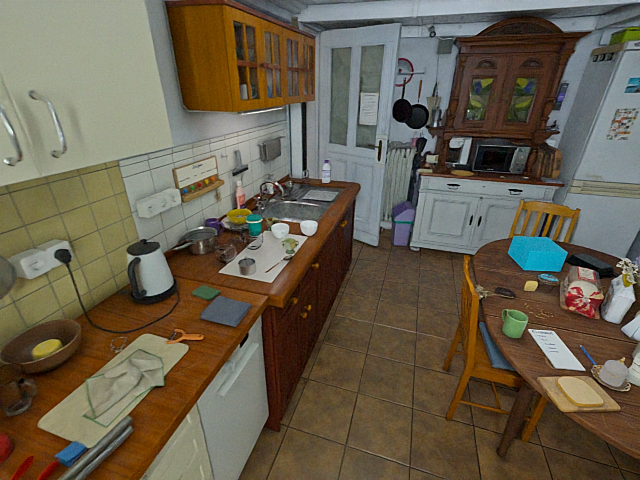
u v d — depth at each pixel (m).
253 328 1.333
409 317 2.610
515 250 1.964
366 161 3.417
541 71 2.832
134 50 0.934
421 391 1.987
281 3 2.130
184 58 1.479
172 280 1.348
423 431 1.762
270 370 1.544
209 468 1.148
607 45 2.863
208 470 1.143
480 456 1.653
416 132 3.613
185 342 1.095
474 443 1.710
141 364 0.974
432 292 2.927
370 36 2.950
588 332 1.410
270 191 2.541
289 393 1.764
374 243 3.707
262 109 1.854
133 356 1.033
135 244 1.266
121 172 1.298
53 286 1.113
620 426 1.029
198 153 1.727
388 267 3.316
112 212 1.285
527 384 1.419
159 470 0.883
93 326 1.164
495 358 1.621
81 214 1.168
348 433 1.748
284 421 1.803
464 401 1.733
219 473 1.242
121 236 1.341
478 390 2.001
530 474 1.584
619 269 1.891
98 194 1.219
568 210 2.494
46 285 1.091
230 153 2.017
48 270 1.045
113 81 0.885
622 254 2.927
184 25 1.416
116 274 1.345
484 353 1.683
